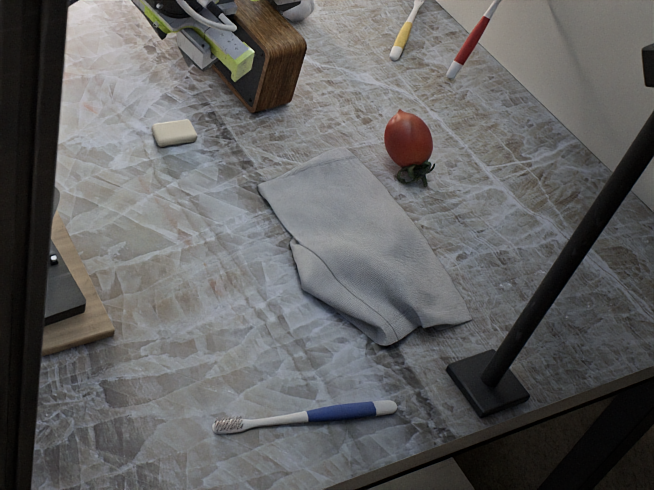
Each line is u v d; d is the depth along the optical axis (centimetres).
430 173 121.2
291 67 122.4
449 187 119.7
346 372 99.2
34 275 49.8
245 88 126.0
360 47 138.4
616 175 77.6
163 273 106.3
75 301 99.3
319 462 91.8
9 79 39.8
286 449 92.4
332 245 107.5
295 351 100.5
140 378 96.6
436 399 97.8
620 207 119.8
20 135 43.3
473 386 97.9
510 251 113.0
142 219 111.6
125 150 119.4
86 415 93.2
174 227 111.2
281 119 126.0
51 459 89.6
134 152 119.3
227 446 92.1
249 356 99.6
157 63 131.9
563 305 108.0
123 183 115.4
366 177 119.4
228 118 125.2
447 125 128.0
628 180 77.1
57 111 42.2
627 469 142.0
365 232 111.7
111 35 135.4
